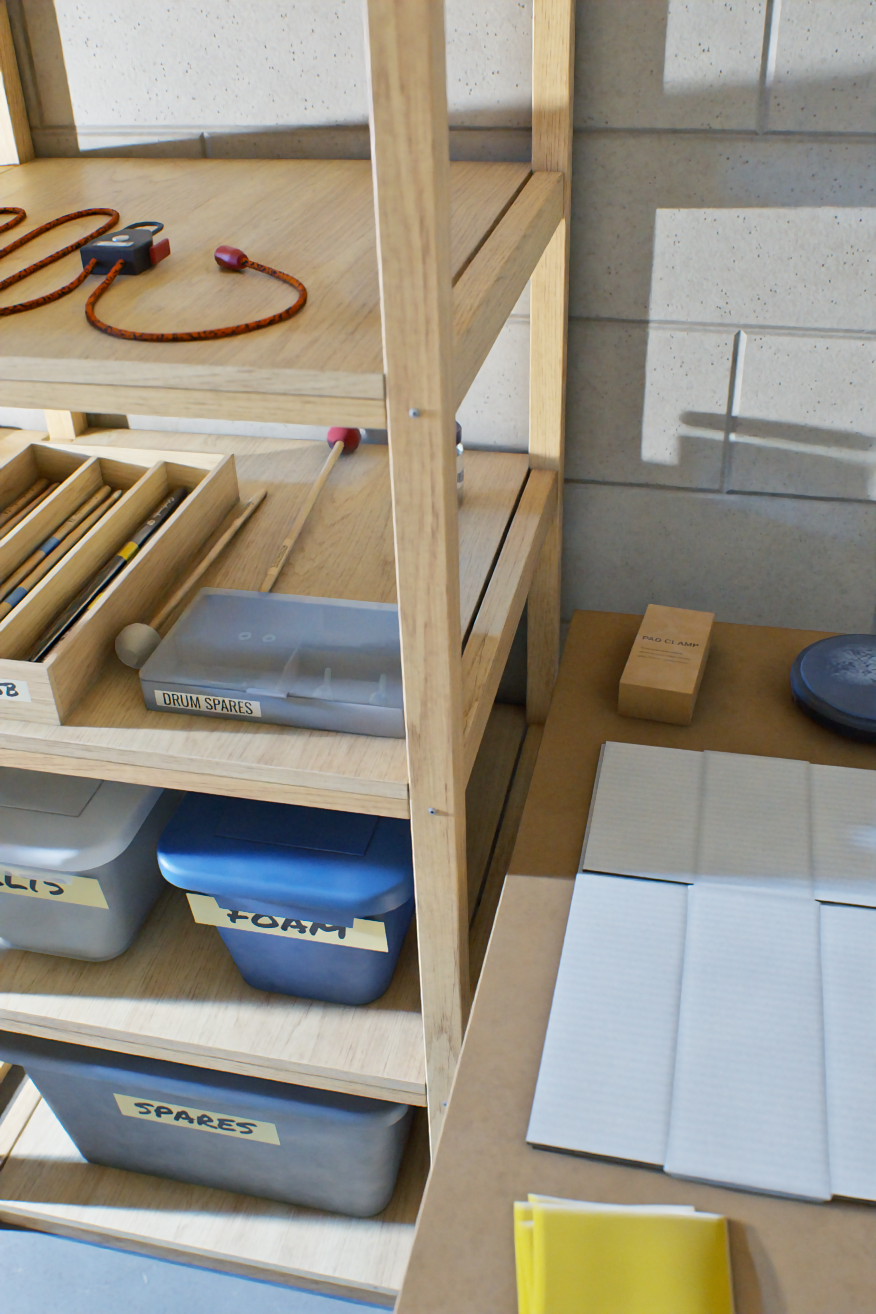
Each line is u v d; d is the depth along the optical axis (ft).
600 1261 2.350
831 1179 2.479
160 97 4.404
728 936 3.046
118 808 3.966
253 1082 4.343
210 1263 4.923
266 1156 4.683
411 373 2.535
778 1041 2.773
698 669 3.845
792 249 4.207
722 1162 2.521
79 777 4.094
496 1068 2.769
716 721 3.831
